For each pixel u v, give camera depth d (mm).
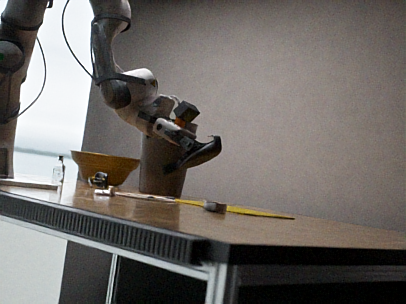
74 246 3671
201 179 3059
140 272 3267
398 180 2377
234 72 3000
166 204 1941
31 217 1387
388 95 2448
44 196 1543
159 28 3404
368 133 2485
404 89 2406
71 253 3682
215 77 3080
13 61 1829
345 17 2623
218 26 3109
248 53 2956
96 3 1945
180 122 1929
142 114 1965
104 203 1588
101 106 3663
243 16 3006
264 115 2846
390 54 2464
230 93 3001
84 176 2805
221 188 2965
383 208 2404
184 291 3043
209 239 1061
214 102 3064
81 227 1261
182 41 3269
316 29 2714
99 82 1921
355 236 1640
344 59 2601
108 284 3426
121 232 1172
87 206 1406
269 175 2786
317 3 2727
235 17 3040
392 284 2342
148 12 3482
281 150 2759
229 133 2974
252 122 2888
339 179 2547
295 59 2769
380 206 2413
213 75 3091
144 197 2061
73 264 3656
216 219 1562
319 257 1198
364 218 2452
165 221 1286
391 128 2422
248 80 2936
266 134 2825
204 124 3090
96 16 1941
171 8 3359
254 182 2838
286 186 2718
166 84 3311
